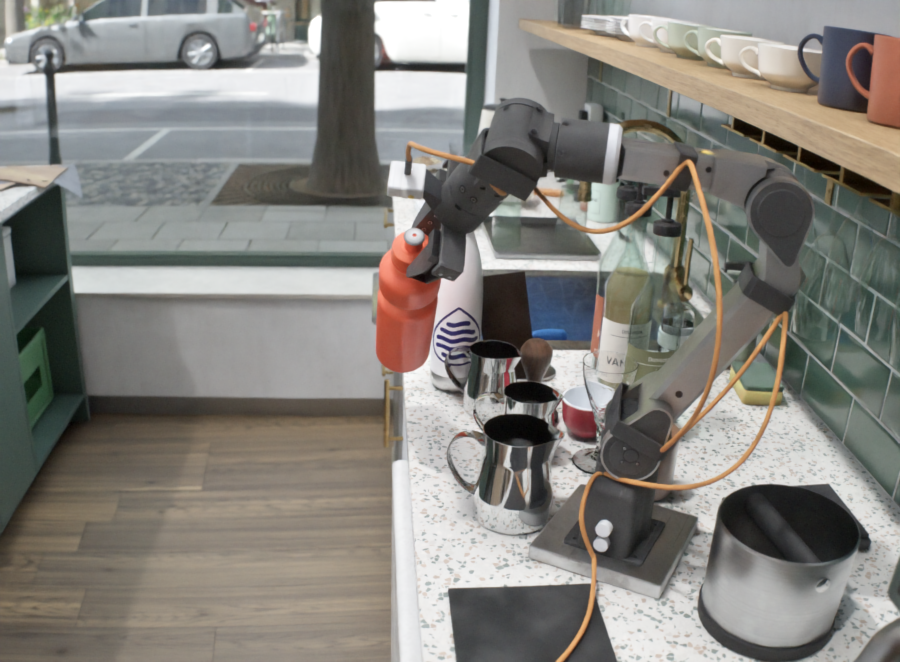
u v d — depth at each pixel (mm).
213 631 2089
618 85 2421
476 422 1154
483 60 3038
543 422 1017
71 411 2850
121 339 3007
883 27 1090
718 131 1693
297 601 2224
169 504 2594
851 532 822
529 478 972
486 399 1237
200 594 2217
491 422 1016
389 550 2455
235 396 3127
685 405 881
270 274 3158
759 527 856
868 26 1129
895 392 1073
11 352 2328
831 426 1244
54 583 2194
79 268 3142
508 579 917
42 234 2754
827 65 952
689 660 803
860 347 1165
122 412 3107
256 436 3015
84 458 2799
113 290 2941
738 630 804
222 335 3037
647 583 890
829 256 1257
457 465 1131
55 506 2528
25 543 2341
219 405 3131
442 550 960
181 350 3044
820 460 1170
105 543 2383
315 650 2056
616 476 902
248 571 2325
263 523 2540
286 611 2183
